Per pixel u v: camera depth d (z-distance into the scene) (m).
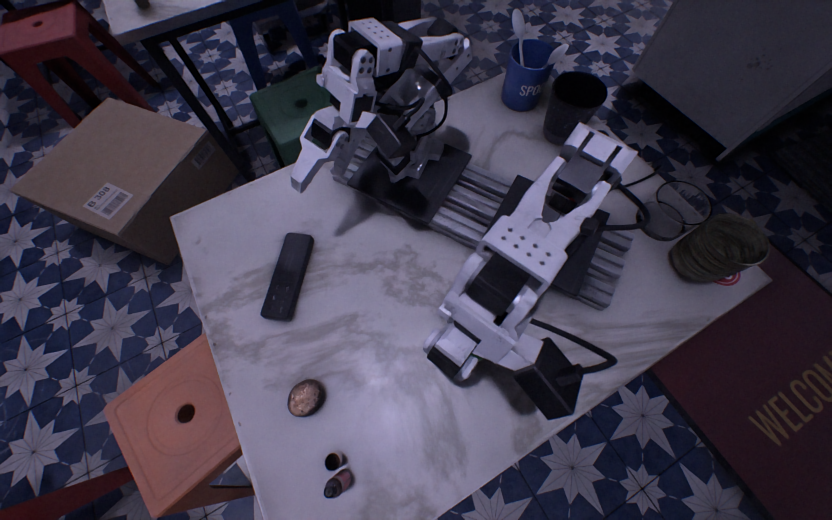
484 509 1.014
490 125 0.660
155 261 1.370
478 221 0.572
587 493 1.026
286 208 0.589
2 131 1.677
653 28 1.925
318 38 1.935
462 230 0.531
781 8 1.128
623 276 0.527
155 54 0.893
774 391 1.130
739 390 1.133
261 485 0.421
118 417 0.723
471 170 0.582
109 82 1.428
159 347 1.227
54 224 1.450
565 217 0.255
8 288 1.332
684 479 1.037
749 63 1.263
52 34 1.269
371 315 0.508
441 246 0.554
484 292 0.220
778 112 1.258
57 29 1.280
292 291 0.507
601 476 1.043
